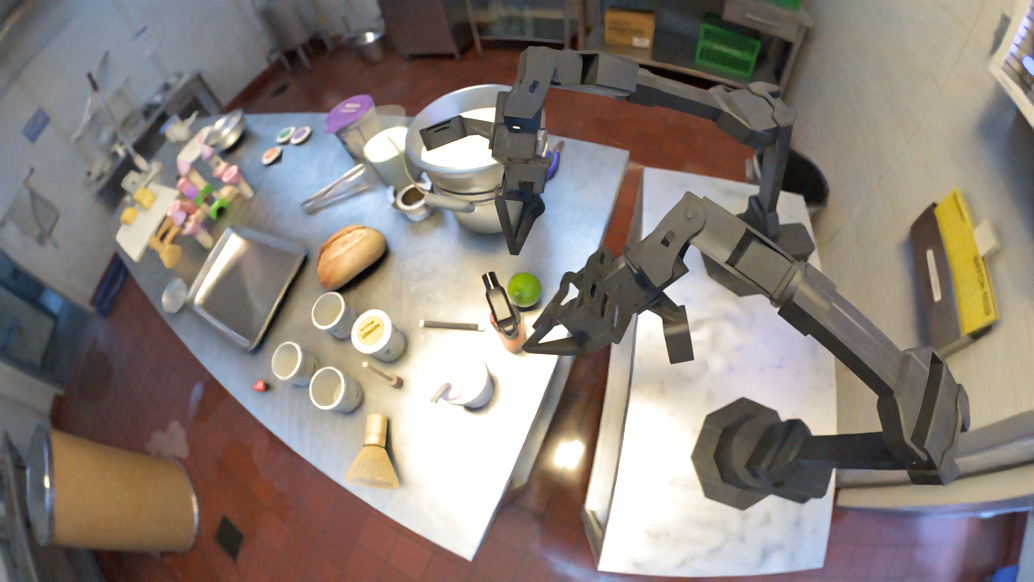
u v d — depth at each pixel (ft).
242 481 4.149
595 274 1.079
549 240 2.066
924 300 1.614
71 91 4.087
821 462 1.023
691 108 1.198
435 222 2.246
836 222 3.590
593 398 4.276
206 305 2.241
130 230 3.094
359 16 9.914
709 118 1.237
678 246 0.892
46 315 6.981
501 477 1.503
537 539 3.546
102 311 6.398
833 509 2.920
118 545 2.149
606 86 1.042
